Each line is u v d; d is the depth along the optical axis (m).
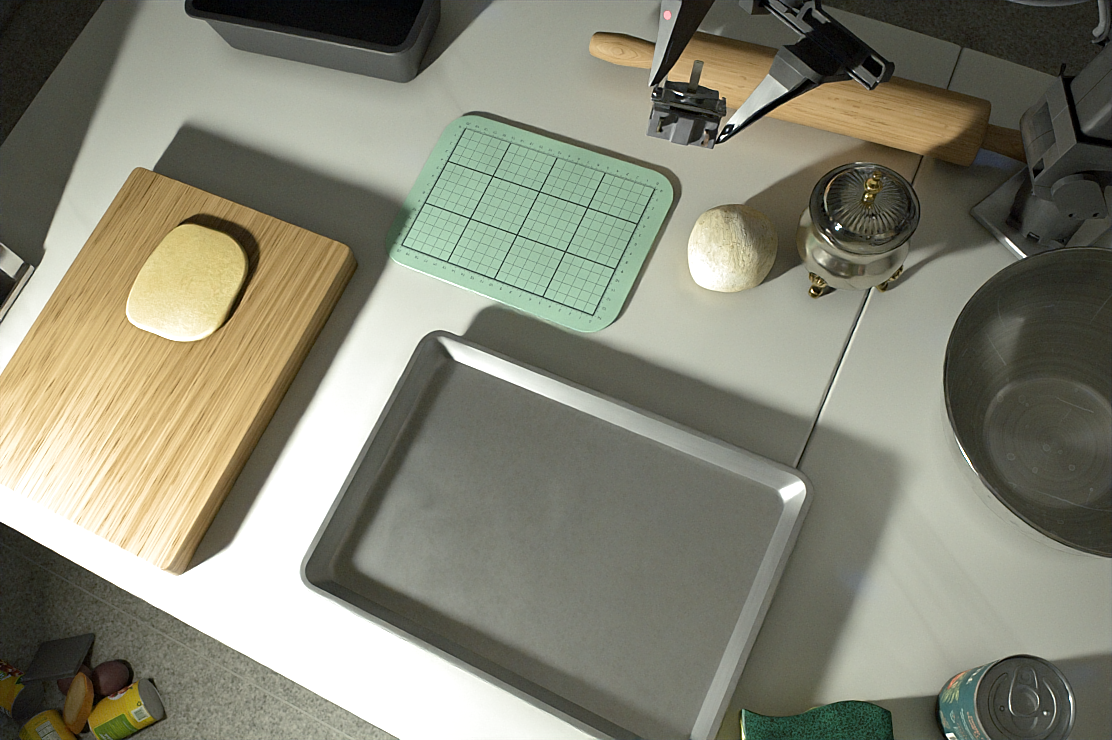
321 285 0.898
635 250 0.885
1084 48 1.818
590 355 0.861
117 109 1.051
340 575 0.831
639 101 0.941
